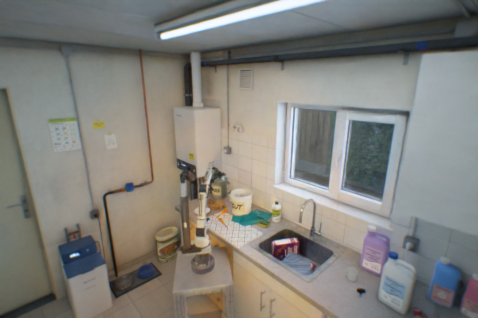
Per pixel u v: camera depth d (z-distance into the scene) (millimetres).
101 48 2395
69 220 2494
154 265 3056
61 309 2455
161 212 3182
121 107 2618
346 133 1940
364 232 1849
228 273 1799
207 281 1724
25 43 2031
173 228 3228
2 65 1966
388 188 1773
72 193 2466
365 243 1670
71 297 2225
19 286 2433
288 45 2025
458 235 1447
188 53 2907
